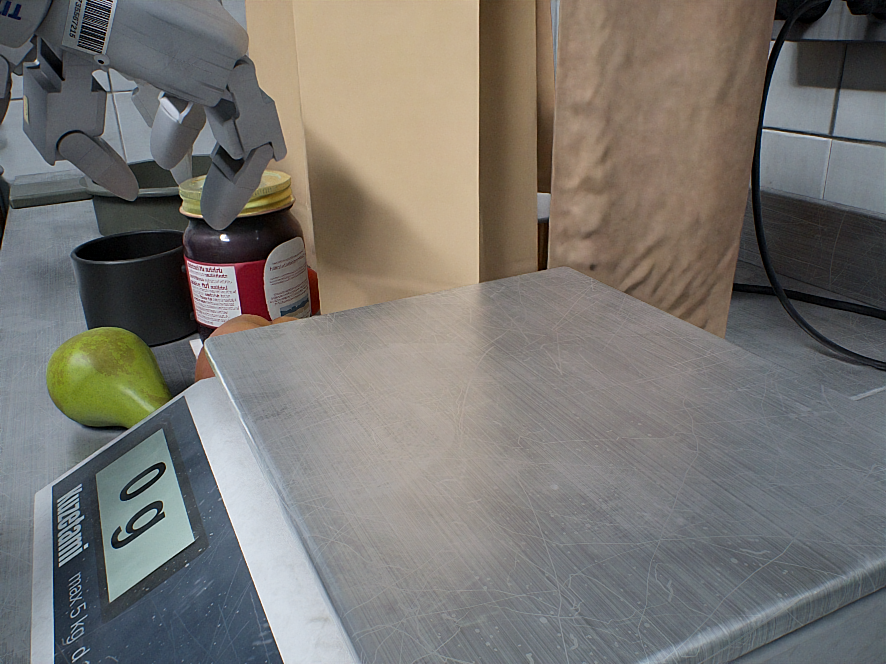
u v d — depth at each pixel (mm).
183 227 857
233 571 248
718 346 336
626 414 285
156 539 280
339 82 442
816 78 625
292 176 656
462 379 317
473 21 394
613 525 225
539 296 403
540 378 315
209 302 505
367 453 267
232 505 278
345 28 427
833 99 615
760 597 196
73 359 449
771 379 306
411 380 318
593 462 256
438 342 353
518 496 240
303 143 626
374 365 333
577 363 326
